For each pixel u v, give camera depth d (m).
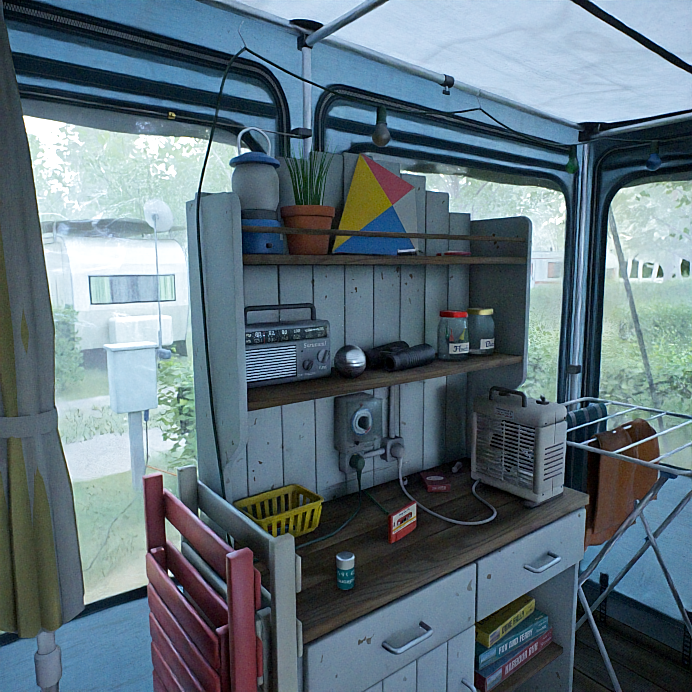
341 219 1.288
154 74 1.110
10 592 0.795
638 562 2.051
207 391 1.111
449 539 1.202
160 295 11.047
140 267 10.772
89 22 1.026
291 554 0.838
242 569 0.788
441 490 1.455
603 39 1.240
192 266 1.115
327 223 1.147
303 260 1.058
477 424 1.474
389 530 1.180
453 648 1.144
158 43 1.103
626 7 1.080
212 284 1.045
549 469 1.355
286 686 0.859
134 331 10.345
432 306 1.559
